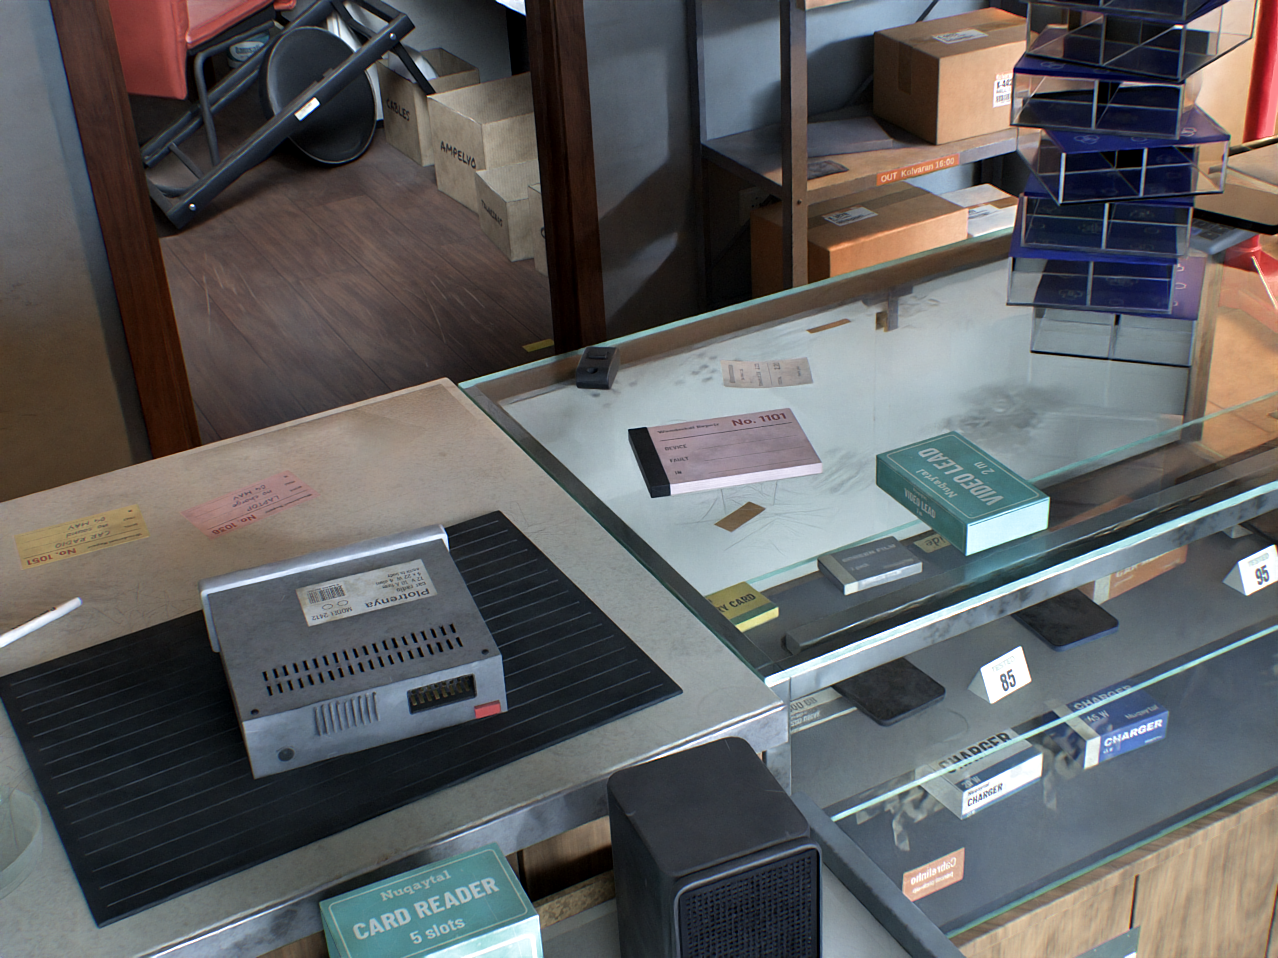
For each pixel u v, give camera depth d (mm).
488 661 1182
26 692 1257
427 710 1183
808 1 3065
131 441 3261
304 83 4897
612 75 3427
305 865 1089
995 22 3565
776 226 3548
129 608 1354
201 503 1490
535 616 1307
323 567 1284
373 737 1178
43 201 2991
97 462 3246
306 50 4914
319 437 1583
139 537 1446
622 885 1059
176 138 4894
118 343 3166
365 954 952
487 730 1191
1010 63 3453
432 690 1192
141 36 4648
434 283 4248
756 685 1226
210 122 4831
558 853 1207
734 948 998
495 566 1371
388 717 1174
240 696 1156
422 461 1534
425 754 1172
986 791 1626
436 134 4699
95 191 3013
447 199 4744
